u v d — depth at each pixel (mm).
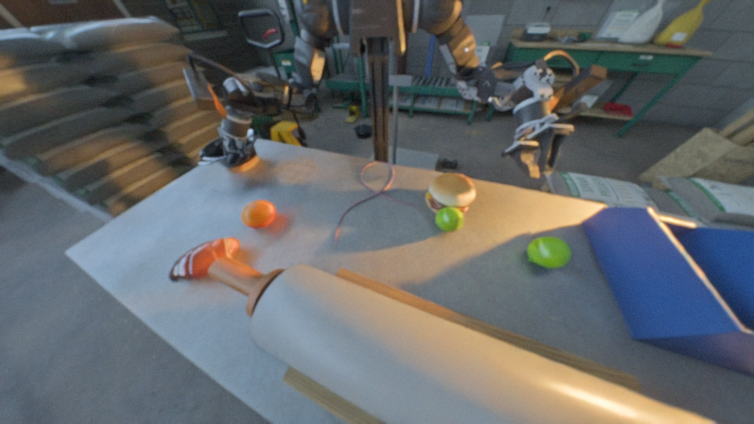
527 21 2136
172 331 266
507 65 392
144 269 337
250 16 1192
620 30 1813
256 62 3706
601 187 1195
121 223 420
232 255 332
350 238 368
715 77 1894
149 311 286
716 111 2066
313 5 405
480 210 404
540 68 329
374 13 401
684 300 200
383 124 644
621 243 283
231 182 509
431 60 2561
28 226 1515
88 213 1597
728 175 1189
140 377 819
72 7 1739
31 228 1497
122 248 371
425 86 2325
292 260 340
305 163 557
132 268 339
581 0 1881
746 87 1853
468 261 326
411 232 372
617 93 2250
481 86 438
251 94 370
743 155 1091
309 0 401
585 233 354
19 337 930
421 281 305
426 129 2413
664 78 2049
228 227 399
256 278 241
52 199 1763
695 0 1618
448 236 362
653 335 218
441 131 2364
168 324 273
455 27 423
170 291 307
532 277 302
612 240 298
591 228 342
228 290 306
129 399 767
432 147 2105
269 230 389
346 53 3109
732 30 1649
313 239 370
